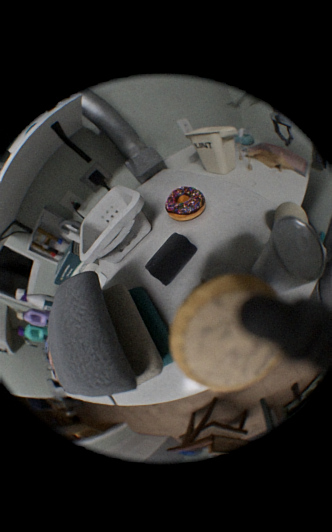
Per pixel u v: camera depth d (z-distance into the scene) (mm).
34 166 107
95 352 75
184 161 472
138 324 147
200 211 231
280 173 207
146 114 189
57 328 86
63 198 333
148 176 457
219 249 204
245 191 211
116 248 271
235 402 458
